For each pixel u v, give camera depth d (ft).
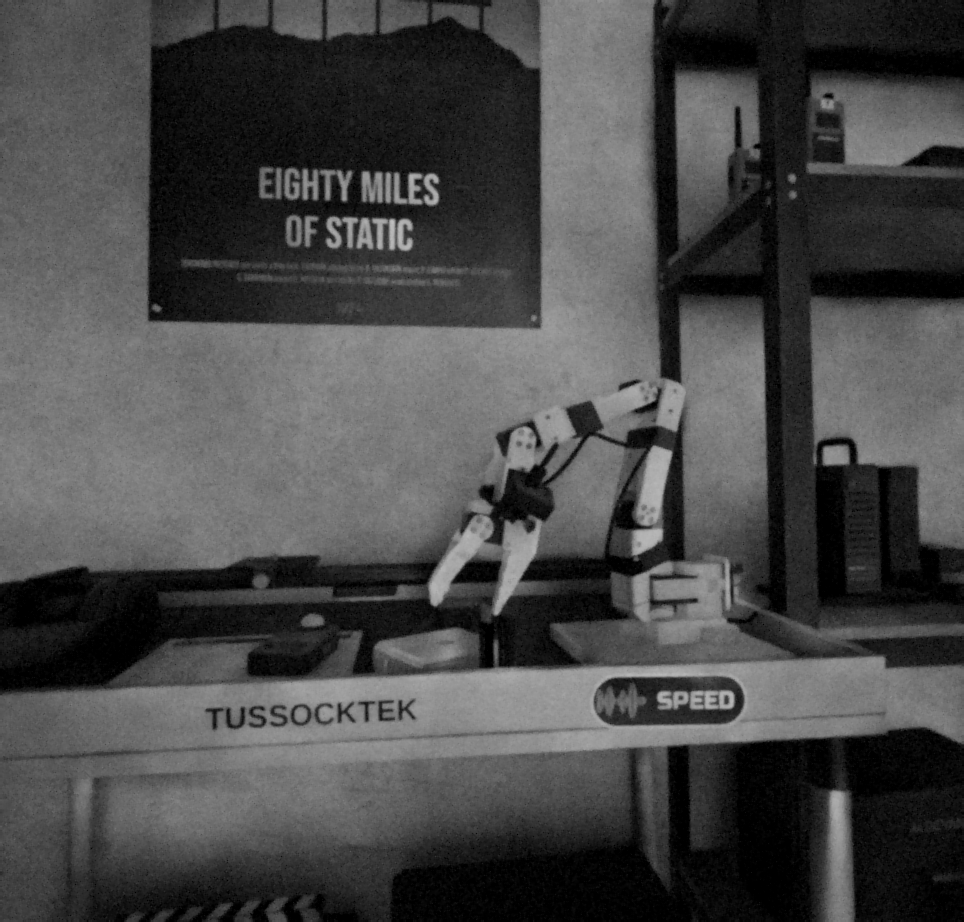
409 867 3.320
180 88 3.298
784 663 1.610
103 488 3.220
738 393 3.557
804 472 2.268
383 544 3.348
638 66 3.546
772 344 2.325
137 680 1.938
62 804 3.164
